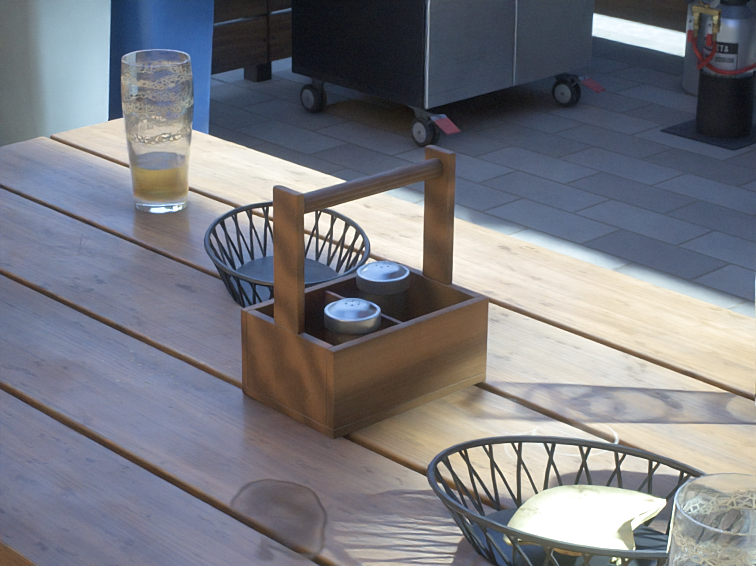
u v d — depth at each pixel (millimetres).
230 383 1510
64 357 1542
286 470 1351
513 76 4773
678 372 1537
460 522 1231
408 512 1293
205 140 2138
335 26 4731
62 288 1691
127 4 4231
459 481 1278
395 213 1900
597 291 1698
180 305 1654
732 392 1500
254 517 1284
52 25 4018
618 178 4431
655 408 1459
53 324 1609
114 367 1524
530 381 1506
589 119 4912
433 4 4476
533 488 1298
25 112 4110
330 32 4751
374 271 1489
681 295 1690
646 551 1147
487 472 1352
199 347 1565
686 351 1568
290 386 1426
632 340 1589
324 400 1396
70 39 4065
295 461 1365
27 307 1646
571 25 4883
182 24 4284
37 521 1274
